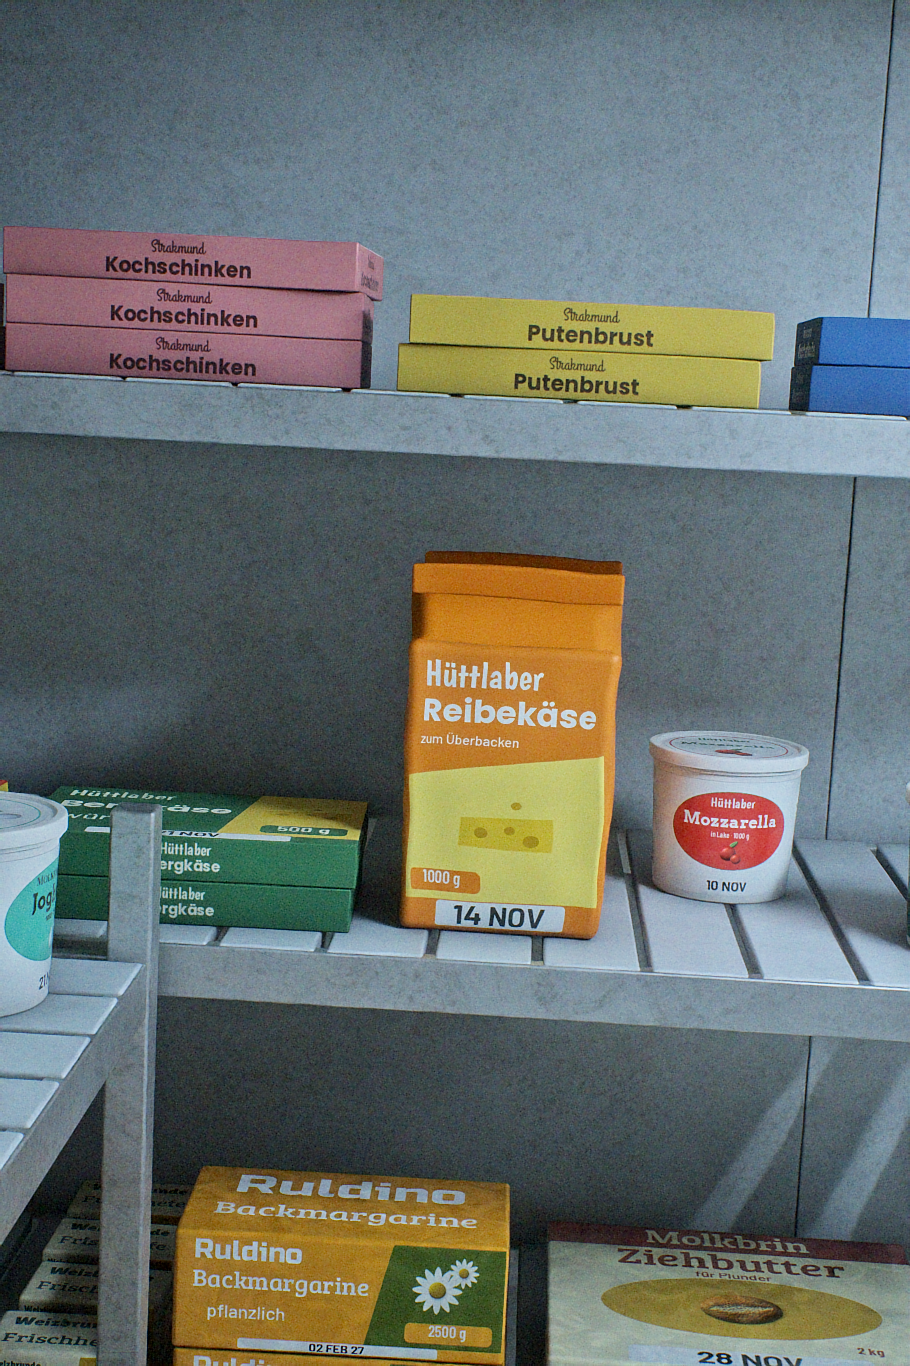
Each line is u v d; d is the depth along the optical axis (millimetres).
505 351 1297
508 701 1370
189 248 1310
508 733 1371
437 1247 1401
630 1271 1578
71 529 1761
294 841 1377
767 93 1681
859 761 1764
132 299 1315
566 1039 1813
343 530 1751
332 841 1382
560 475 1736
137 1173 1320
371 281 1383
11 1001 1171
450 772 1379
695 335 1288
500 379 1299
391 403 1284
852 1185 1823
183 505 1753
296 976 1345
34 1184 1018
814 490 1729
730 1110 1817
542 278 1711
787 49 1675
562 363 1294
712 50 1677
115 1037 1206
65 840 1375
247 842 1374
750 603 1746
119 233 1312
